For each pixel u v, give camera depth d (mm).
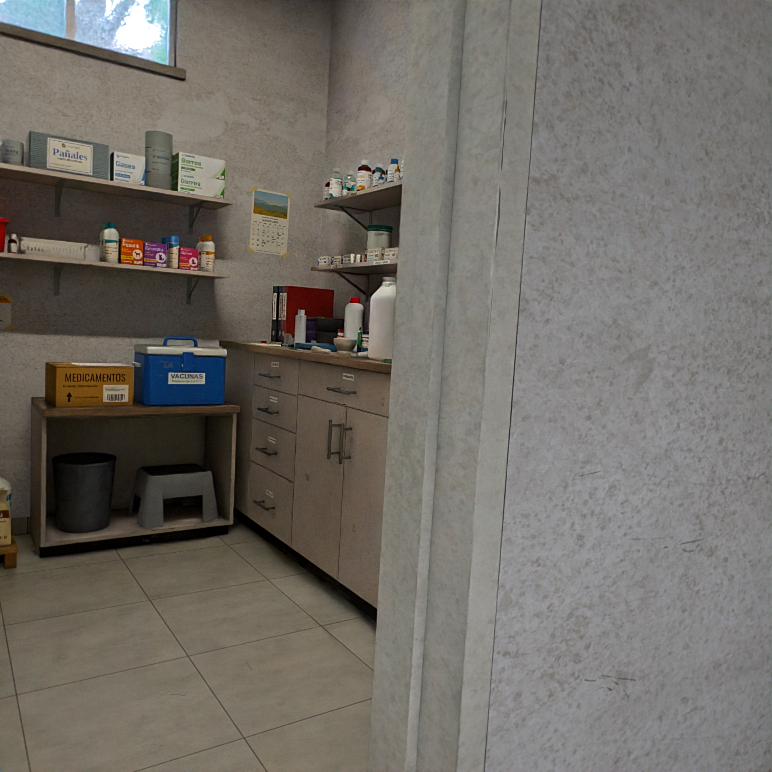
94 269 3008
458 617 501
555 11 477
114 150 3001
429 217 510
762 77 631
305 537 2585
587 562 564
